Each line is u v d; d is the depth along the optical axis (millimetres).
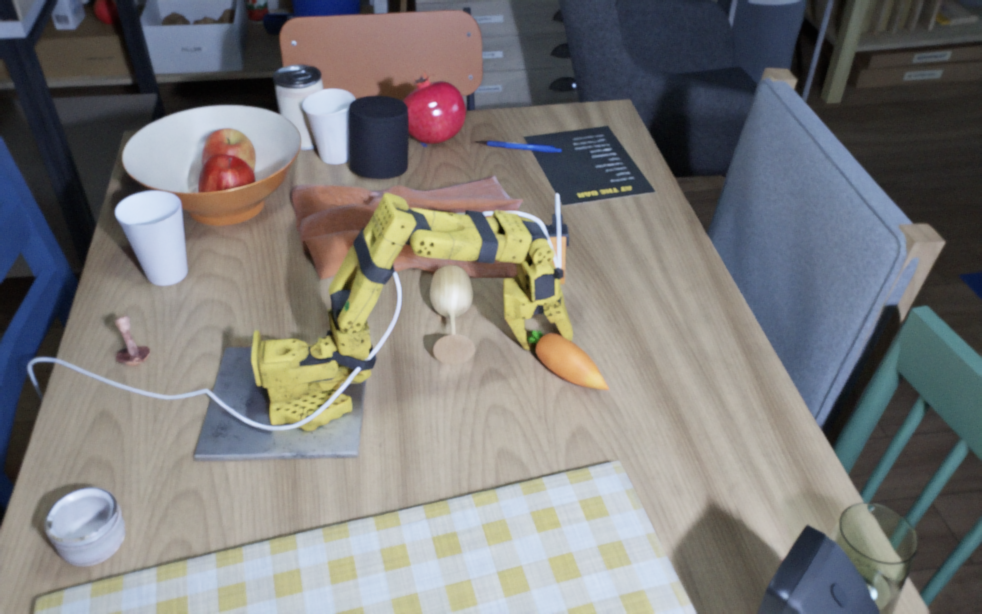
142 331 1124
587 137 1496
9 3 1634
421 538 877
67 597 827
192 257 1240
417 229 914
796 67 3392
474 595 834
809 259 1166
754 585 859
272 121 1353
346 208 1274
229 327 1131
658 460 973
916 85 3278
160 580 841
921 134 3015
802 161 1190
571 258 1245
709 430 1006
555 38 2847
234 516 914
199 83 3262
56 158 1850
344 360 987
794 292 1209
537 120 1540
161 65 2853
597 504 906
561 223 1056
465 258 930
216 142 1293
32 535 898
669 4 2410
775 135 1254
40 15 1814
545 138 1493
